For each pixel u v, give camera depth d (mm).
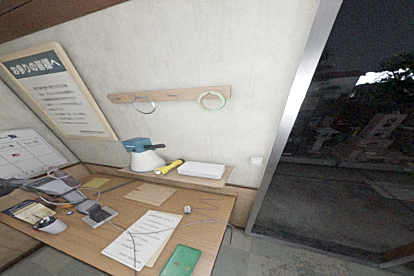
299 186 1881
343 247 1092
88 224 765
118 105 709
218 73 479
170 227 719
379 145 2379
